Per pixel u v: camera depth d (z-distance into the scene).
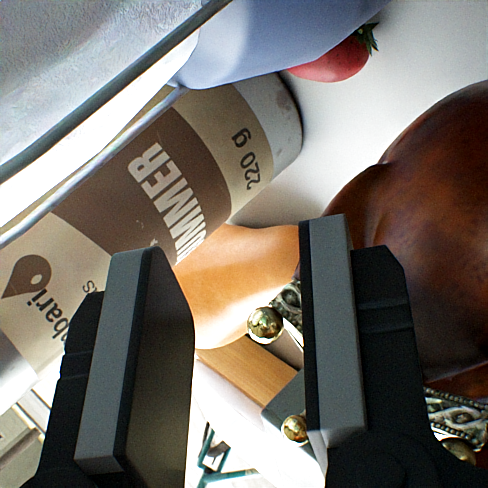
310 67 0.246
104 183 0.277
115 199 0.277
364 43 0.242
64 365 0.113
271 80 0.304
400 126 0.274
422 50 0.242
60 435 0.105
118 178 0.278
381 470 0.083
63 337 0.276
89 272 0.273
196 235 0.303
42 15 0.127
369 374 0.099
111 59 0.141
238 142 0.298
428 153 0.174
